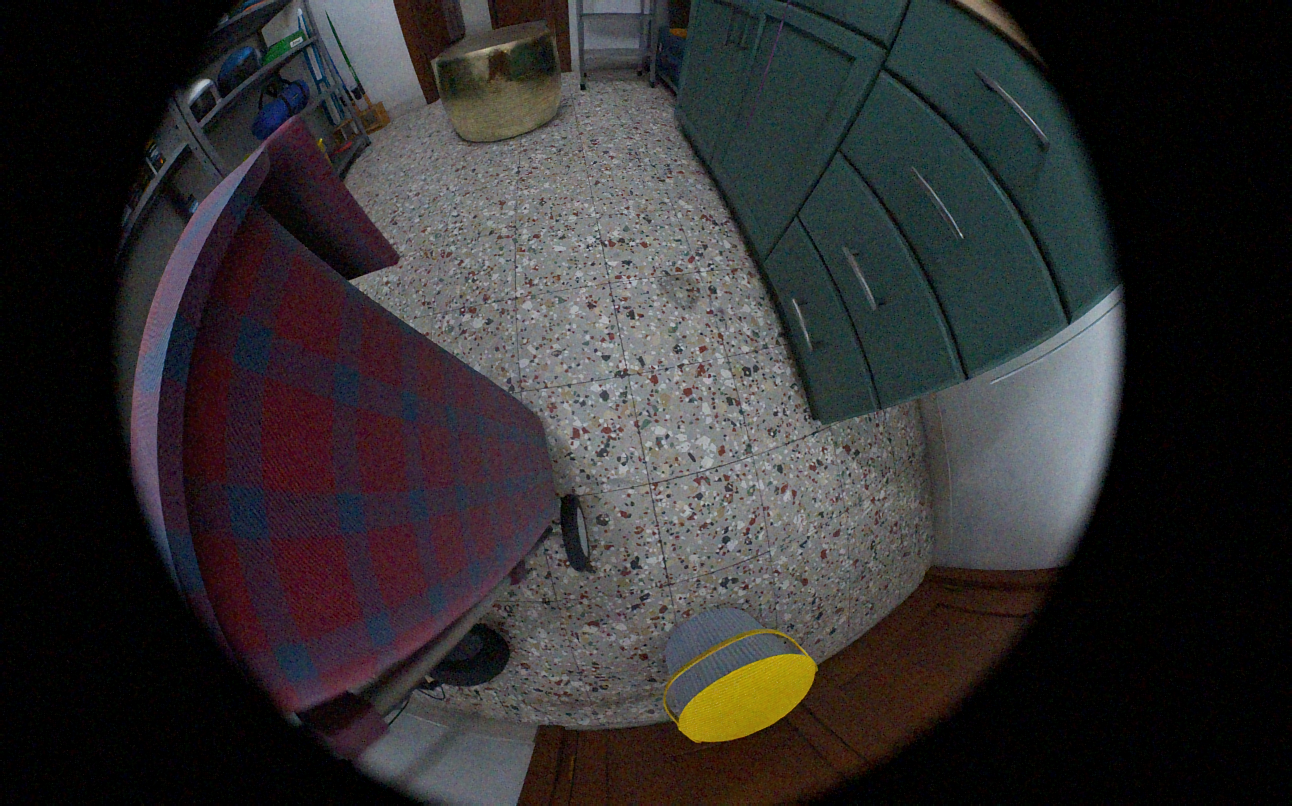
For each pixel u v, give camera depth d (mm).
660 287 768
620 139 1041
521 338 705
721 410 650
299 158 64
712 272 793
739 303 758
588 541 533
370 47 739
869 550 483
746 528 543
